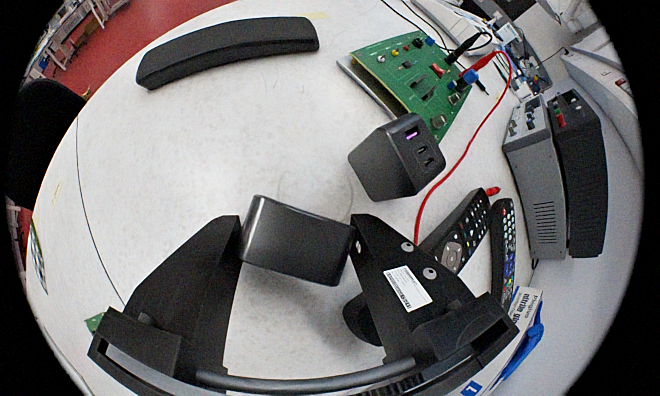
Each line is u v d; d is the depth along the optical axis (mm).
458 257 124
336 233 86
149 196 99
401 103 139
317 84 146
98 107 86
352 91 153
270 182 124
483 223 140
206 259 60
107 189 85
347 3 188
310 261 81
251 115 128
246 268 110
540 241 176
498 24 780
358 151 118
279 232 80
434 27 241
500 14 672
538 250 182
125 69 100
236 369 88
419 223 142
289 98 138
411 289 54
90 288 55
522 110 219
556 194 130
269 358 98
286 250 80
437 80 160
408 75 148
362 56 138
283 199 124
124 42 797
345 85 152
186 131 114
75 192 66
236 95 128
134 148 99
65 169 60
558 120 103
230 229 80
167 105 112
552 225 145
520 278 192
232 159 120
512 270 152
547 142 125
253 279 110
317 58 152
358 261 89
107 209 83
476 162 183
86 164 77
